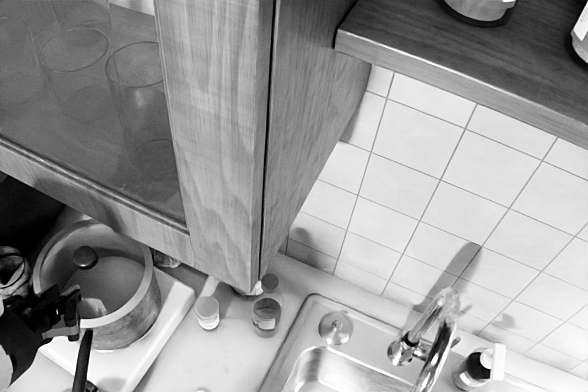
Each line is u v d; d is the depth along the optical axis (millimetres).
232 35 249
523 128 589
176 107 314
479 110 601
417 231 830
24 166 501
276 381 922
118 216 483
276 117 324
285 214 478
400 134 689
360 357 960
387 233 870
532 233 714
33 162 482
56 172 477
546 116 349
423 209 783
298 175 464
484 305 905
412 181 748
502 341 972
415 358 918
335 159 786
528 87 355
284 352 955
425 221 803
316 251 1016
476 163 666
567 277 748
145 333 893
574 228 668
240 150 319
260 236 432
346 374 1019
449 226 786
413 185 753
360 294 1041
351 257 977
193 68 280
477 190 702
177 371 921
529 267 772
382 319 1011
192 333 967
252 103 281
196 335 966
